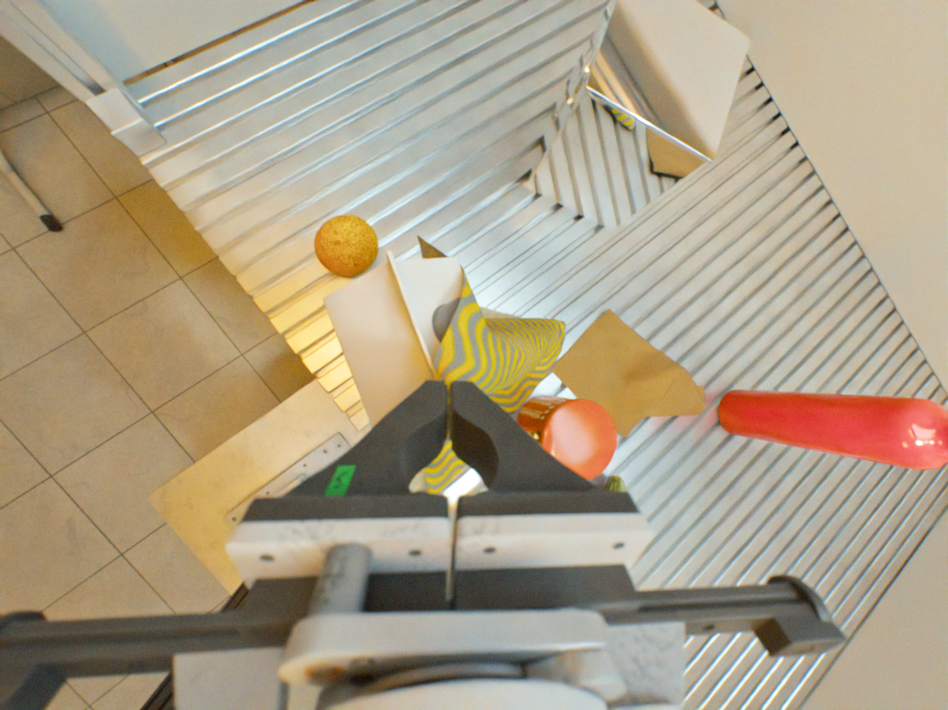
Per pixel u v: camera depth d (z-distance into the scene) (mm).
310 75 408
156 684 954
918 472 599
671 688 62
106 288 970
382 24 429
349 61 421
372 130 421
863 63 468
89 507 939
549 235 479
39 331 932
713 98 329
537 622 54
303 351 399
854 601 554
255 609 62
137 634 62
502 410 119
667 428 493
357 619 51
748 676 504
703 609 73
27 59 885
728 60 335
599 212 459
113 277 974
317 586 57
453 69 447
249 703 56
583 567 74
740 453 520
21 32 268
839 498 557
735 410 484
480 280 442
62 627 62
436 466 406
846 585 552
